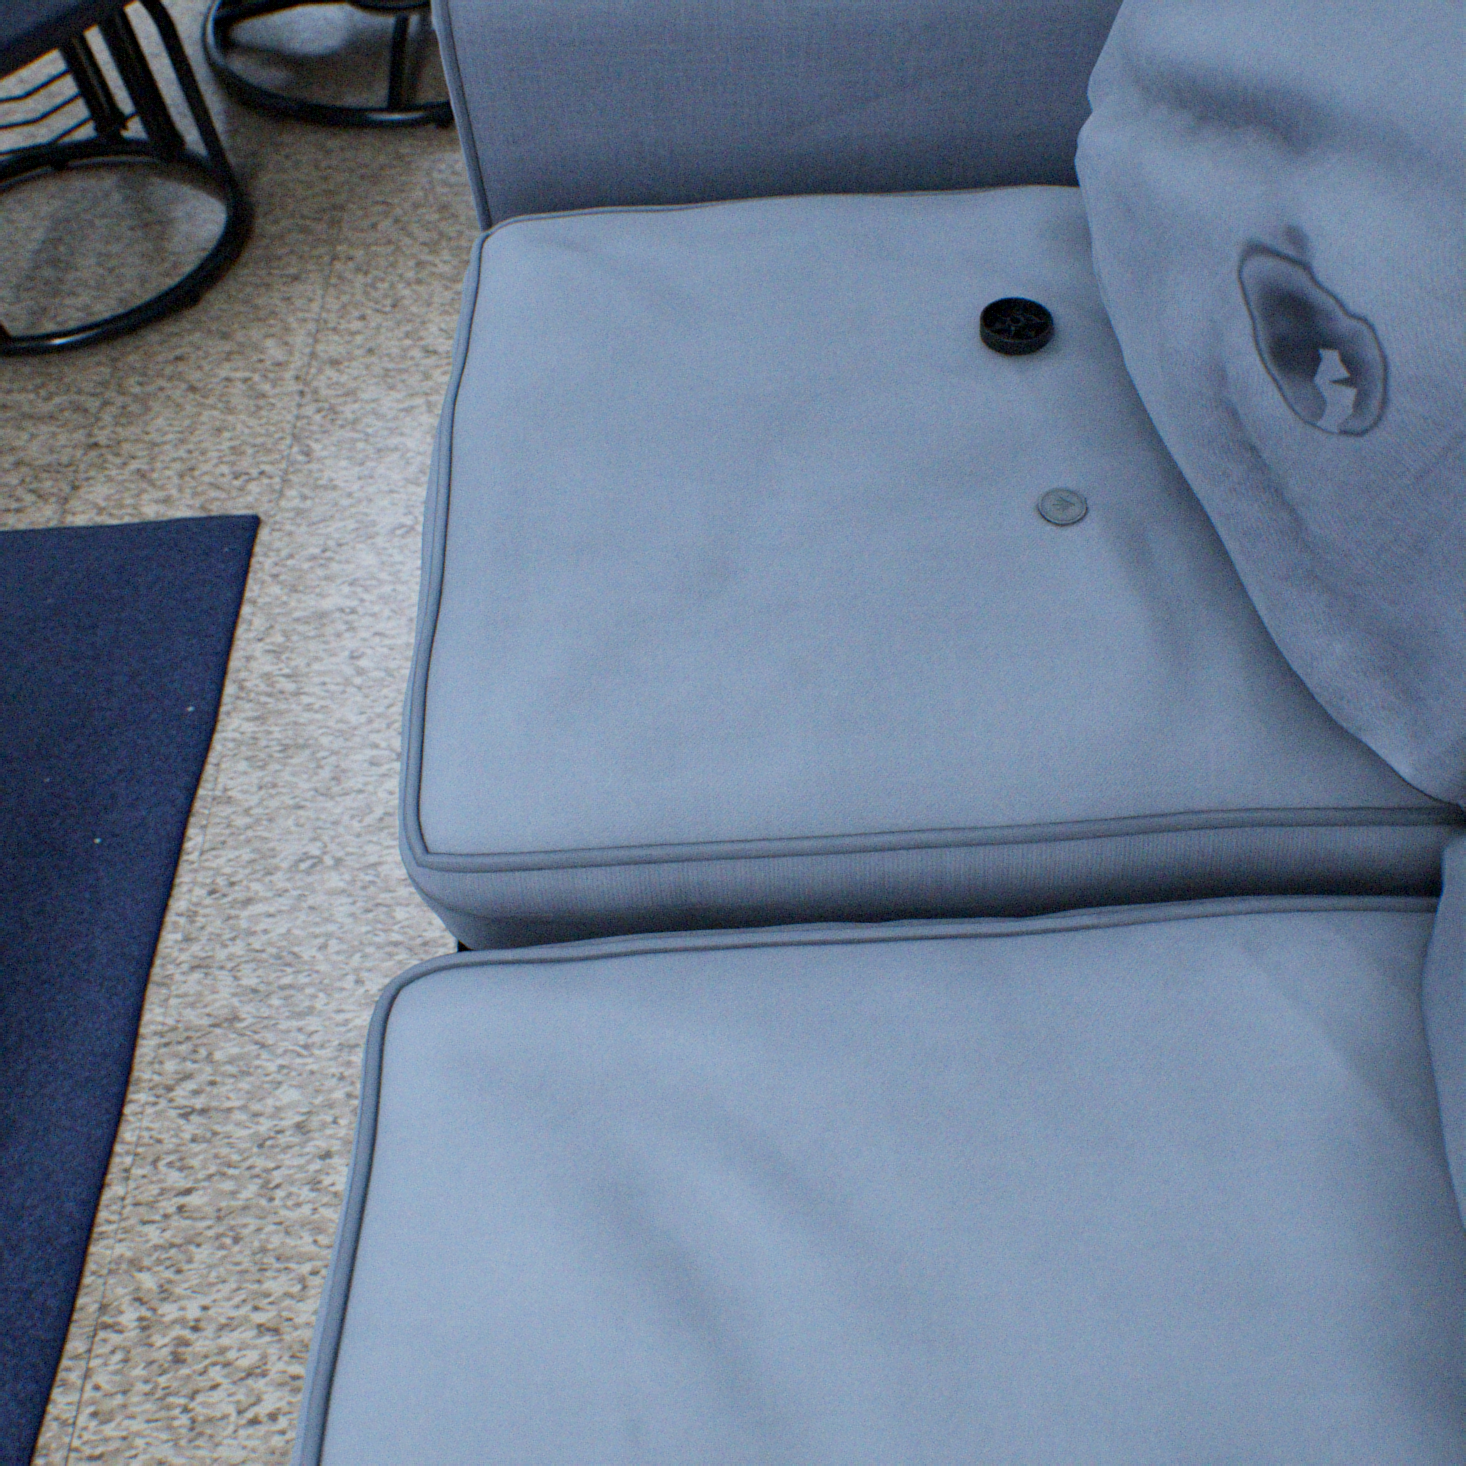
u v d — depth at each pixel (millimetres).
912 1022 491
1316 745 572
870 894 574
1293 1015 482
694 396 690
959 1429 408
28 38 1157
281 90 1738
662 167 863
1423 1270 423
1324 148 462
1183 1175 444
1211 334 502
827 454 657
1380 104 437
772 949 533
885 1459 404
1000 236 760
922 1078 472
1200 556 605
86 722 1113
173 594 1199
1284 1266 427
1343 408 454
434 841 568
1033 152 868
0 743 1102
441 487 695
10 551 1235
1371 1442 396
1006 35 799
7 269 1511
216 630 1172
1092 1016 489
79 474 1305
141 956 982
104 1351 826
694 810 562
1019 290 723
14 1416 799
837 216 796
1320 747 572
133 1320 836
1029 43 804
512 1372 421
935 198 816
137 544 1237
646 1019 497
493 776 570
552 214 844
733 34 792
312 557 1232
